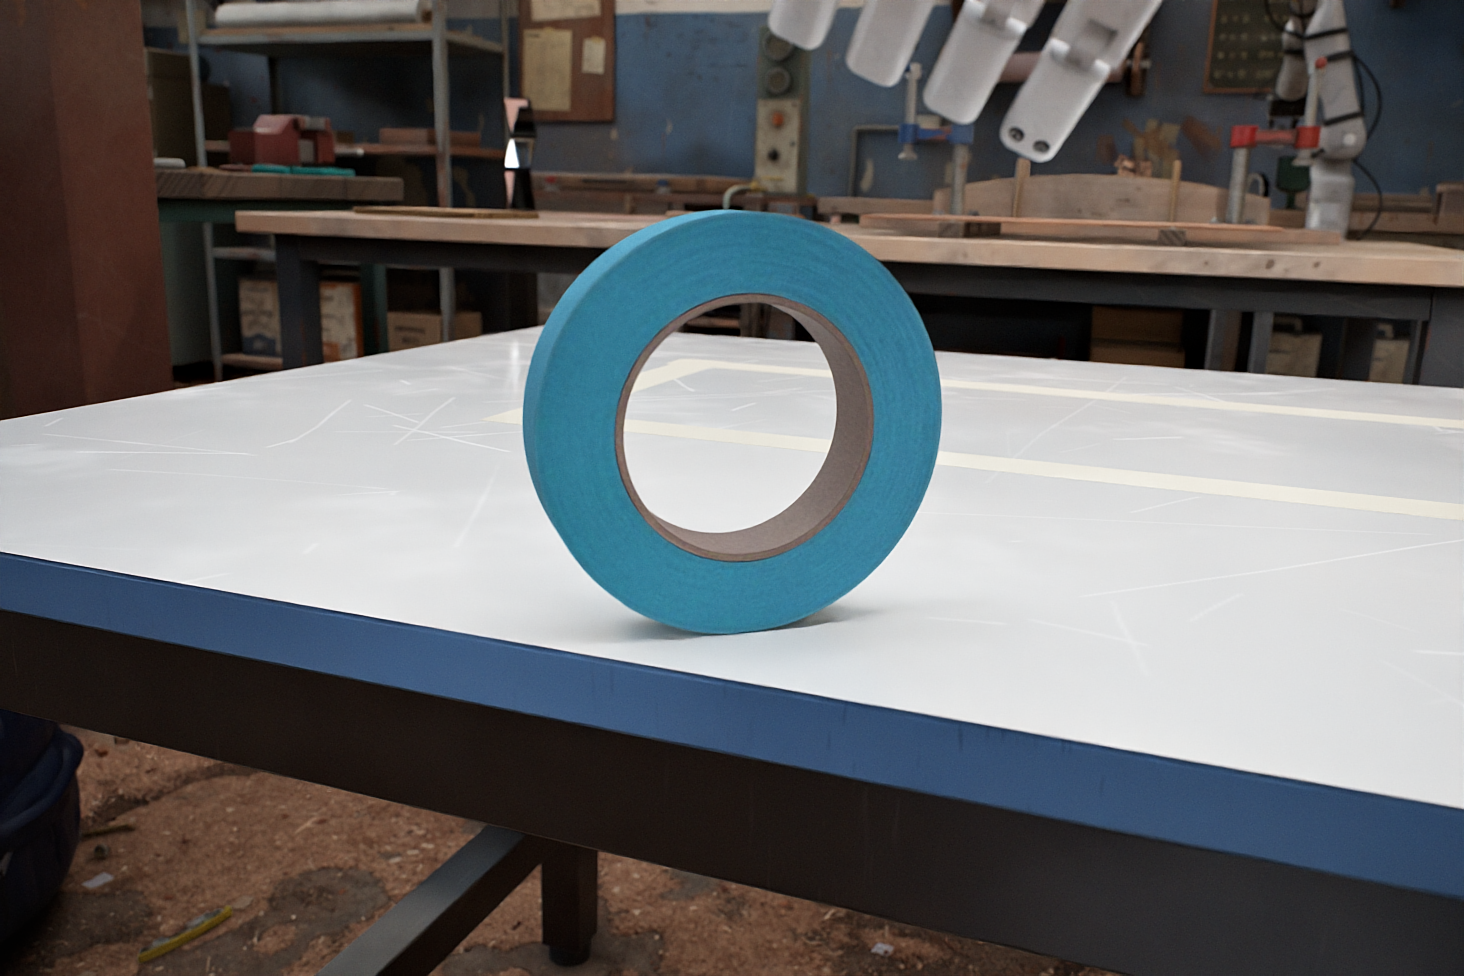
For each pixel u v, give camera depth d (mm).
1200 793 292
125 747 1777
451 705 381
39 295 1693
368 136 5005
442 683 368
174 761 1748
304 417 690
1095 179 1890
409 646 370
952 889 332
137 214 1744
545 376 329
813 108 4323
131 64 1706
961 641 366
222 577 405
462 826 1606
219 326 5186
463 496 522
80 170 1647
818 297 349
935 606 397
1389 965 294
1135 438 698
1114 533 492
